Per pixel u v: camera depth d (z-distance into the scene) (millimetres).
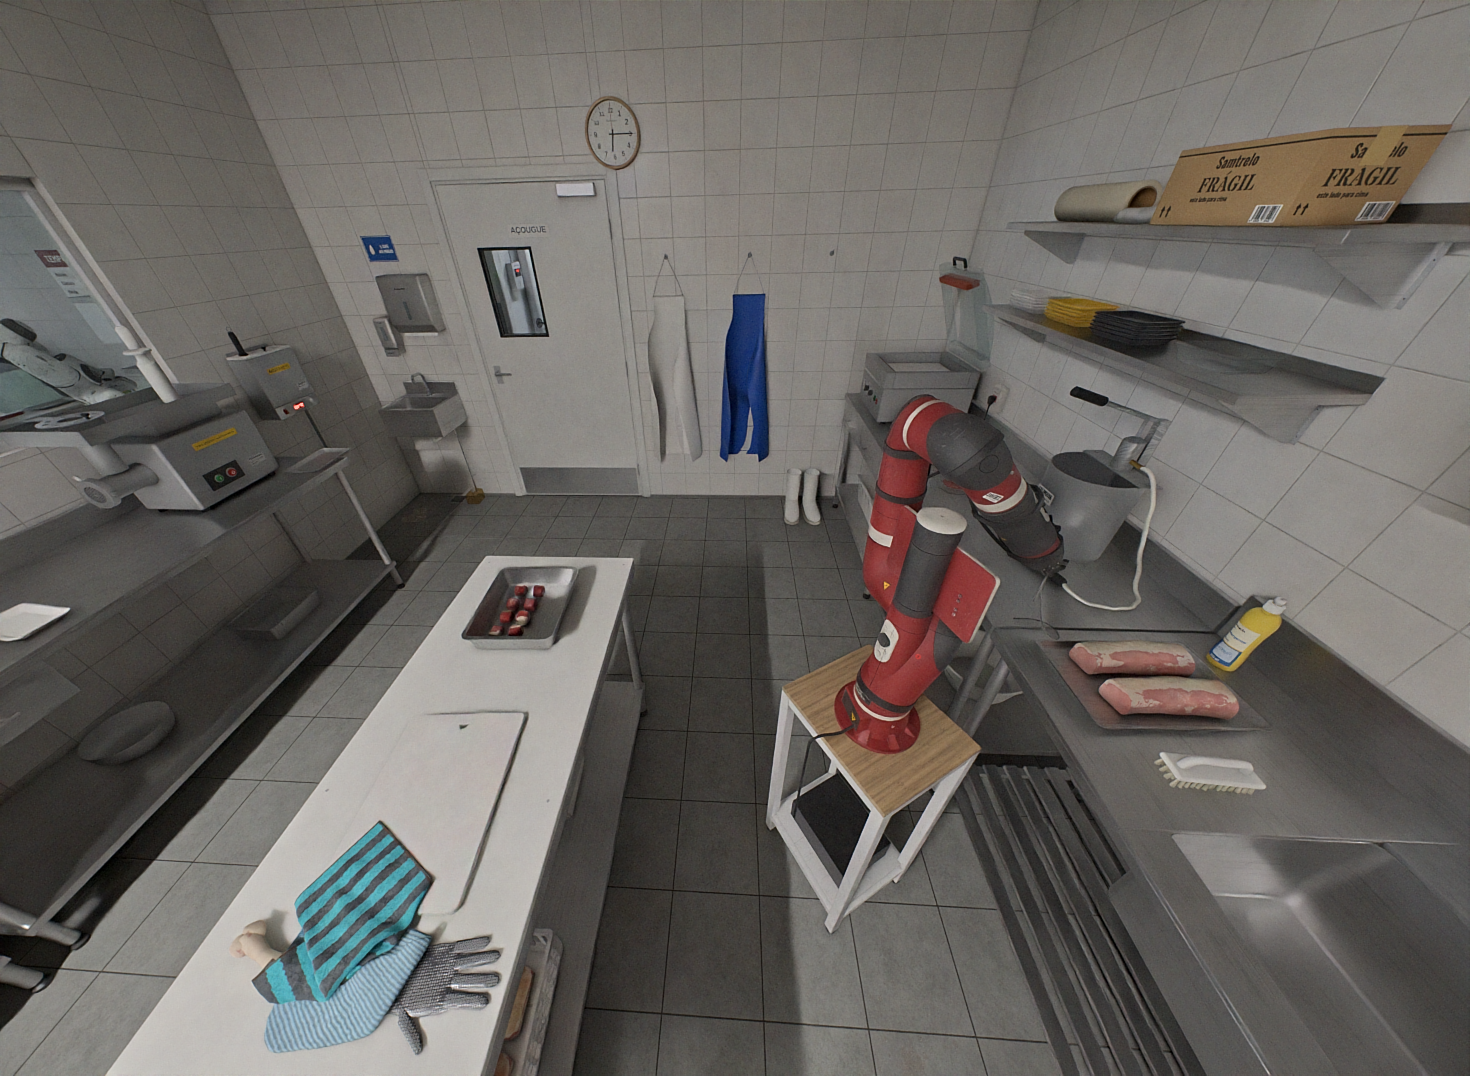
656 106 2415
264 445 2222
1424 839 874
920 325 2957
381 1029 698
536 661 1277
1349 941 919
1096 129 1783
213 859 1685
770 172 2548
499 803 967
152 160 2093
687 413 3274
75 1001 1383
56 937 1431
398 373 3331
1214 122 1344
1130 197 1421
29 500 1740
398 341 3144
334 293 3039
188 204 2233
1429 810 904
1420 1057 823
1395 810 916
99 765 1785
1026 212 2204
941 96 2334
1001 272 2404
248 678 2116
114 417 1845
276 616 2450
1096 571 1538
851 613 2651
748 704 2170
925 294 2853
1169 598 1425
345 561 2841
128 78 2007
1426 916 821
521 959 786
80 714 1884
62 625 1438
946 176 2517
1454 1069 785
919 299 2871
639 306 2983
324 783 1010
